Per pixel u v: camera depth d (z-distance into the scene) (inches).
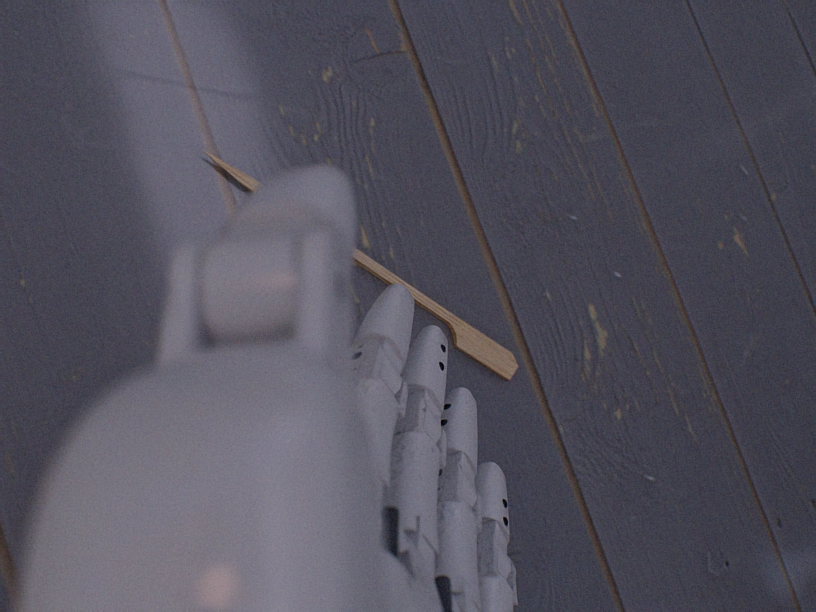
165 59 8.92
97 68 8.50
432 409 6.25
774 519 11.91
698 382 11.84
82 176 8.13
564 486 10.13
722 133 13.74
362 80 10.20
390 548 3.93
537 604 9.49
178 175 8.65
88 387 7.64
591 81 12.38
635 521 10.56
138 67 8.74
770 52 15.22
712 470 11.51
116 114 8.48
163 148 8.64
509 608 5.79
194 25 9.21
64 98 8.24
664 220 12.39
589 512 10.22
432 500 5.18
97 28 8.62
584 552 10.02
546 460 10.09
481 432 9.72
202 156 8.84
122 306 8.00
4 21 8.13
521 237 10.84
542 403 10.29
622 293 11.52
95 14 8.64
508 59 11.60
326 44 10.07
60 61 8.32
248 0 9.66
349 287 2.47
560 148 11.66
